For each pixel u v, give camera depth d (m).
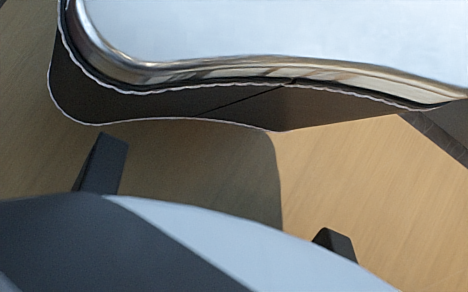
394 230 0.208
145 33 0.076
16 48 0.165
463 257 0.219
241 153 0.188
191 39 0.078
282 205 0.193
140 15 0.076
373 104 0.106
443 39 0.091
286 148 0.194
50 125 0.167
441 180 0.218
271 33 0.081
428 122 0.218
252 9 0.081
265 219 0.190
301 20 0.083
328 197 0.199
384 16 0.088
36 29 0.167
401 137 0.212
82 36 0.075
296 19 0.083
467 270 0.220
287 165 0.194
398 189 0.210
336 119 0.127
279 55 0.082
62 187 0.167
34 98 0.166
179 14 0.077
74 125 0.169
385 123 0.210
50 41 0.168
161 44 0.076
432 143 0.217
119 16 0.075
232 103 0.124
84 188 0.066
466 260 0.220
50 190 0.166
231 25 0.080
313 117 0.130
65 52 0.089
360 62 0.086
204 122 0.184
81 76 0.091
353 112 0.116
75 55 0.083
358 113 0.116
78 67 0.087
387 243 0.207
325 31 0.084
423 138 0.216
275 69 0.085
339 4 0.085
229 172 0.186
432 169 0.216
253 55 0.080
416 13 0.089
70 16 0.079
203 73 0.083
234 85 0.096
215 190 0.184
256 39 0.081
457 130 0.669
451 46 0.091
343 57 0.085
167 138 0.179
